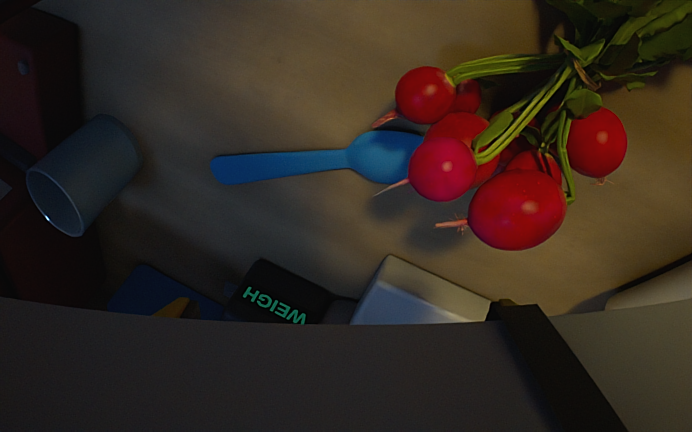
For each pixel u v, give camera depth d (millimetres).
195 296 443
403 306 303
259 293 348
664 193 214
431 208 281
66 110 323
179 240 403
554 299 291
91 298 543
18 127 316
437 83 180
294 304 350
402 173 260
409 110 186
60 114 318
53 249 382
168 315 84
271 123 284
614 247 248
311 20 231
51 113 306
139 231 421
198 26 256
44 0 282
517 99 219
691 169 198
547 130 176
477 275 302
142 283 437
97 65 305
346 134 269
